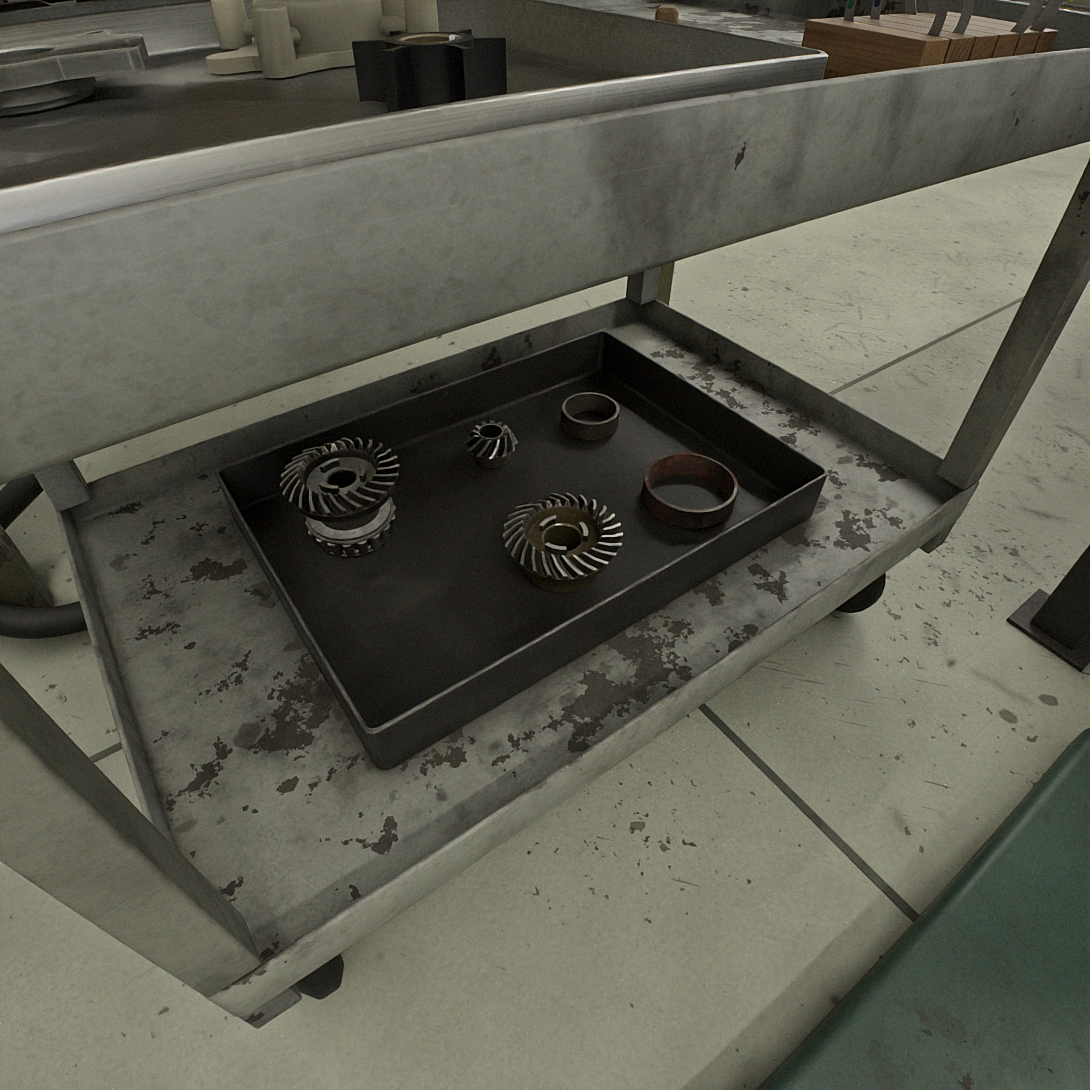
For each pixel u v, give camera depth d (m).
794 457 0.586
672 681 0.476
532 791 0.385
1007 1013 0.433
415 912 0.524
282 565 0.550
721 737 0.633
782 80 0.245
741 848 0.560
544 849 0.560
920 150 0.244
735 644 0.498
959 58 0.321
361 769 0.428
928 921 0.478
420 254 0.154
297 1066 0.451
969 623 0.728
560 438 0.672
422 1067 0.452
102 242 0.117
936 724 0.641
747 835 0.567
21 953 0.495
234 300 0.136
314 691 0.469
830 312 1.249
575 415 0.701
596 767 0.421
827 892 0.534
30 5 0.794
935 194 1.756
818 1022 0.470
